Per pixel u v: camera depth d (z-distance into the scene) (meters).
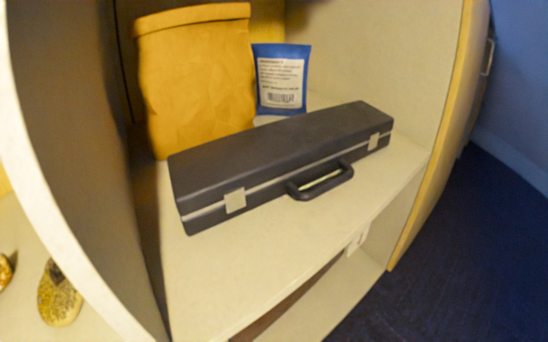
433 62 0.362
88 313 0.160
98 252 0.093
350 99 0.572
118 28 0.382
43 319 0.118
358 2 0.448
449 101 0.364
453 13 0.289
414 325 0.582
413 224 0.535
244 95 0.394
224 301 0.202
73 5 0.102
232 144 0.308
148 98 0.309
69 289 0.152
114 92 0.362
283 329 0.518
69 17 0.094
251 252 0.248
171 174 0.257
